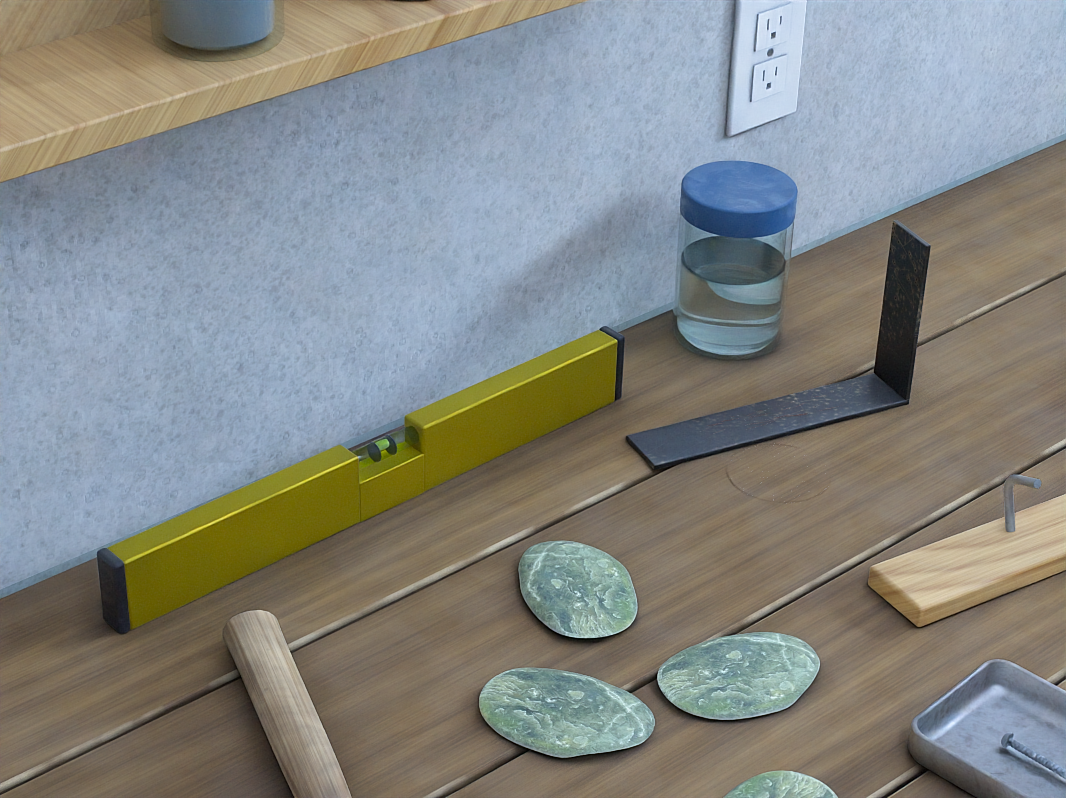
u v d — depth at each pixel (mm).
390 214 1365
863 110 1652
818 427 1453
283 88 1116
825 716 1202
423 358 1442
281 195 1298
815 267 1645
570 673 1217
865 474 1407
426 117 1350
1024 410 1478
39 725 1180
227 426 1349
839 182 1671
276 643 1208
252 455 1374
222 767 1155
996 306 1606
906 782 1164
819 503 1378
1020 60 1767
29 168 1033
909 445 1438
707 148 1547
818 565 1322
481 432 1391
